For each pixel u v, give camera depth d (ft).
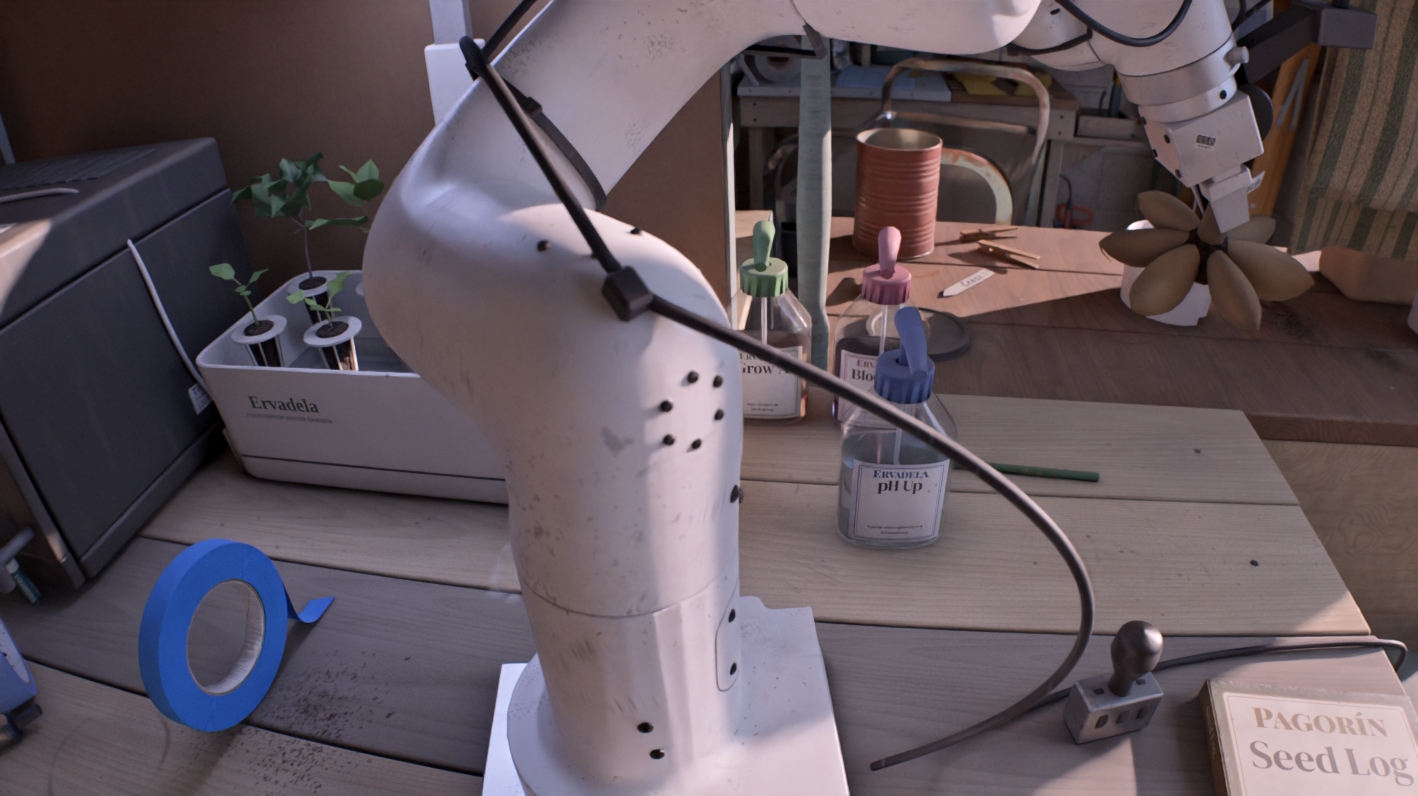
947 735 1.377
